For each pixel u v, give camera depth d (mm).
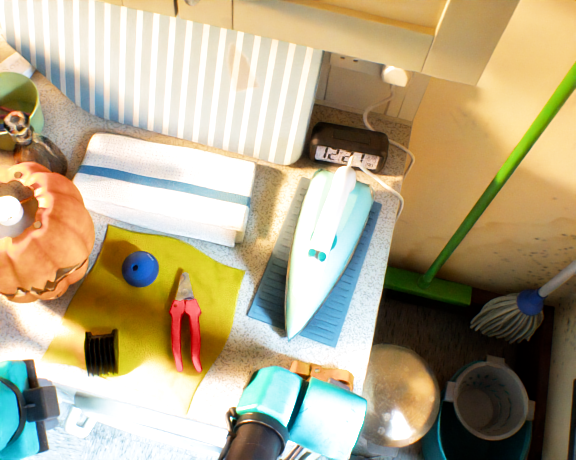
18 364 622
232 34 1012
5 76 1116
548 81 1027
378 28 578
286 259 1074
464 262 1716
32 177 892
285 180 1142
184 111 1116
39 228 862
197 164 1111
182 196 1095
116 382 983
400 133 1195
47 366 987
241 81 1059
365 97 1170
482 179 1335
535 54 981
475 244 1607
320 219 957
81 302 1031
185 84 1083
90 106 1149
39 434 630
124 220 1076
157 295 1044
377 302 1060
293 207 1116
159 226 1075
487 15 532
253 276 1067
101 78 1109
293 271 1016
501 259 1648
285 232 1096
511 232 1507
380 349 1578
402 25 572
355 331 1039
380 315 2000
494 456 1782
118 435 1811
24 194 1102
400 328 1987
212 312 1037
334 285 1053
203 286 1054
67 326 1014
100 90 1125
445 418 1879
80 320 1019
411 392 1523
